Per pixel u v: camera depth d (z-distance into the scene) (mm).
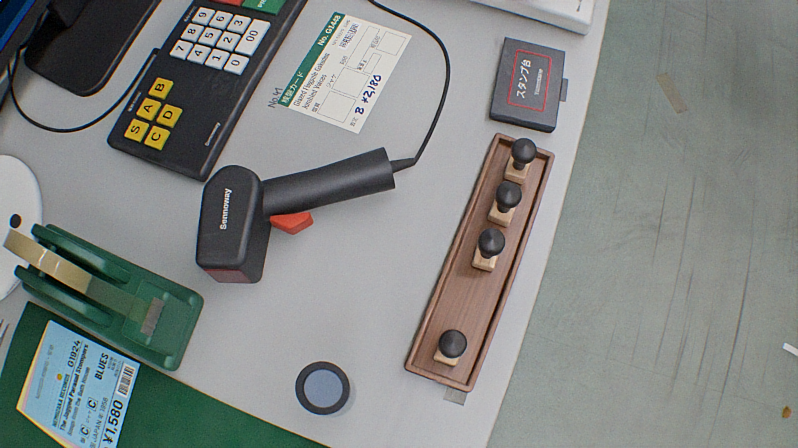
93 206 561
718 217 1331
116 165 575
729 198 1347
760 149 1393
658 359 1223
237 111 573
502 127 582
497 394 499
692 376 1207
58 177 573
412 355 496
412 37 618
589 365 1225
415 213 553
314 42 618
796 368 1196
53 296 452
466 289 525
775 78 1473
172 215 556
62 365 501
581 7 596
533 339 1247
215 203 488
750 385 1191
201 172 549
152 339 437
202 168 550
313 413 495
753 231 1317
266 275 536
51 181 572
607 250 1308
